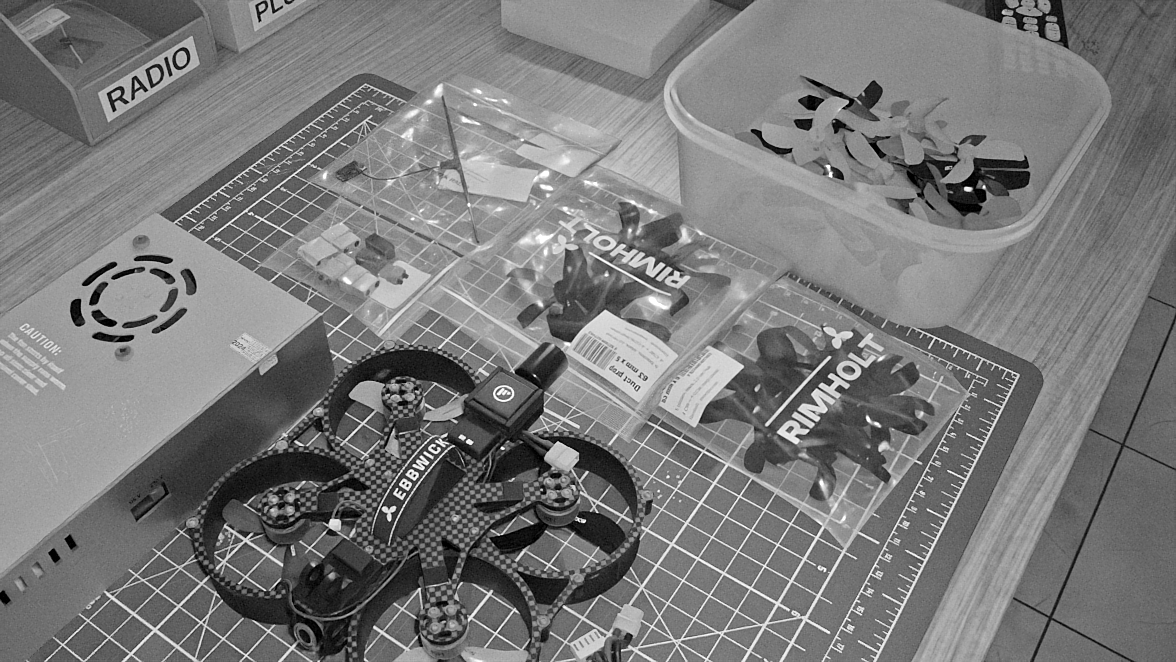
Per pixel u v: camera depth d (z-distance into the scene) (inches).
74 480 16.68
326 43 28.58
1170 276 65.59
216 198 24.15
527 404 18.26
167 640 17.05
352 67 27.86
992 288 23.03
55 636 17.04
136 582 17.72
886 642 17.35
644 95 27.36
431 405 20.37
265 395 18.87
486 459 18.03
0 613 15.83
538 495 17.54
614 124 26.52
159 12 27.65
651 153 25.79
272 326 18.94
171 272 19.77
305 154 25.26
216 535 18.11
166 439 17.27
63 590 16.76
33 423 17.39
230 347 18.58
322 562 16.47
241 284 19.61
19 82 25.42
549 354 19.05
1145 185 25.51
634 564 18.20
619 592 17.84
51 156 25.18
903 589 18.01
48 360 18.29
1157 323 62.88
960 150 24.07
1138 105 27.69
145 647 16.96
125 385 17.97
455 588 16.37
